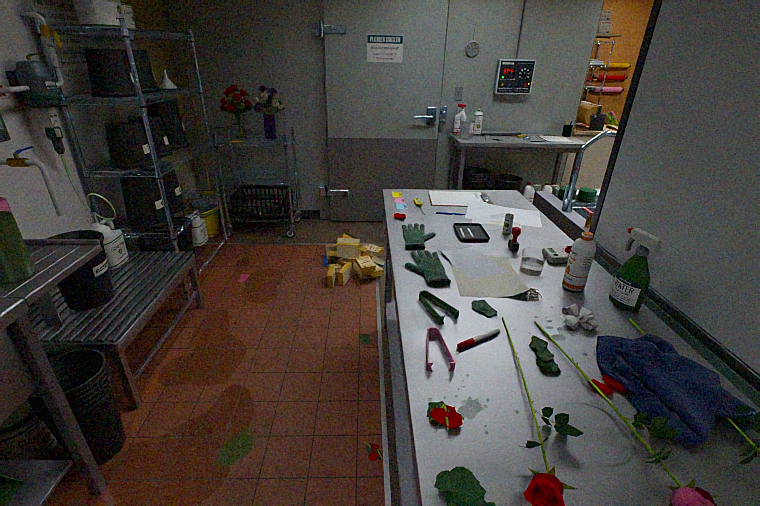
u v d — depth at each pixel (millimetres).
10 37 1842
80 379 1669
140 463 1656
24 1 1937
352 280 3028
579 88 3636
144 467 1641
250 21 3328
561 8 3344
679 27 1122
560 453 731
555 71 3565
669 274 1156
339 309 2681
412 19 3266
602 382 893
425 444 743
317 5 3289
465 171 3800
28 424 1569
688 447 747
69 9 2230
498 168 3956
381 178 3866
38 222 2004
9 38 1837
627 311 1147
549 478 627
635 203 1302
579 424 790
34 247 1427
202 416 1875
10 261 1187
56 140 1989
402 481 1400
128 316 2010
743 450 743
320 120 3703
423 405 826
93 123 2432
